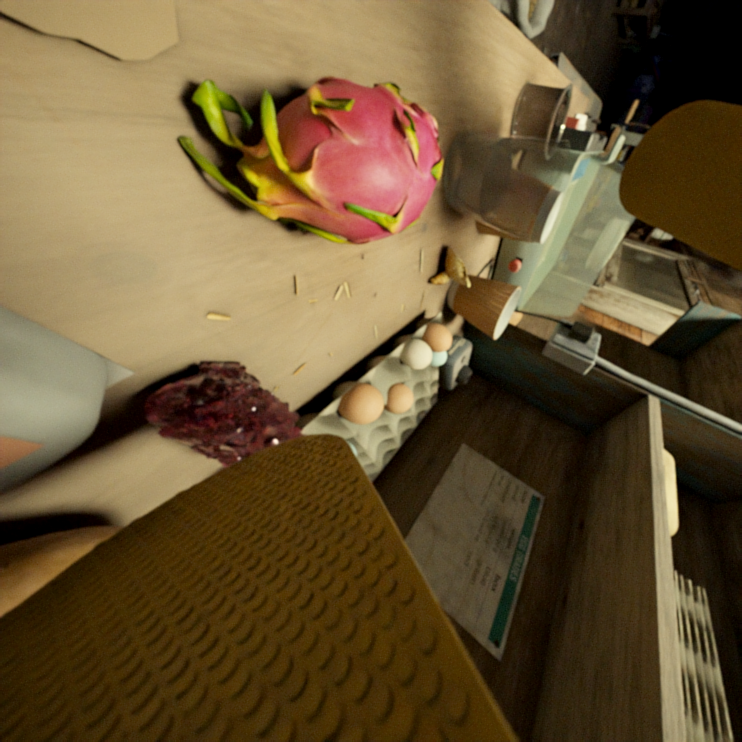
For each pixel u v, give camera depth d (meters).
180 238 0.108
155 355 0.119
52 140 0.075
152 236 0.101
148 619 0.051
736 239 0.209
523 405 0.615
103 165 0.084
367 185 0.110
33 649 0.051
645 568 0.253
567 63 0.664
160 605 0.053
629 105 5.419
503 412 0.591
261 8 0.098
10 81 0.067
